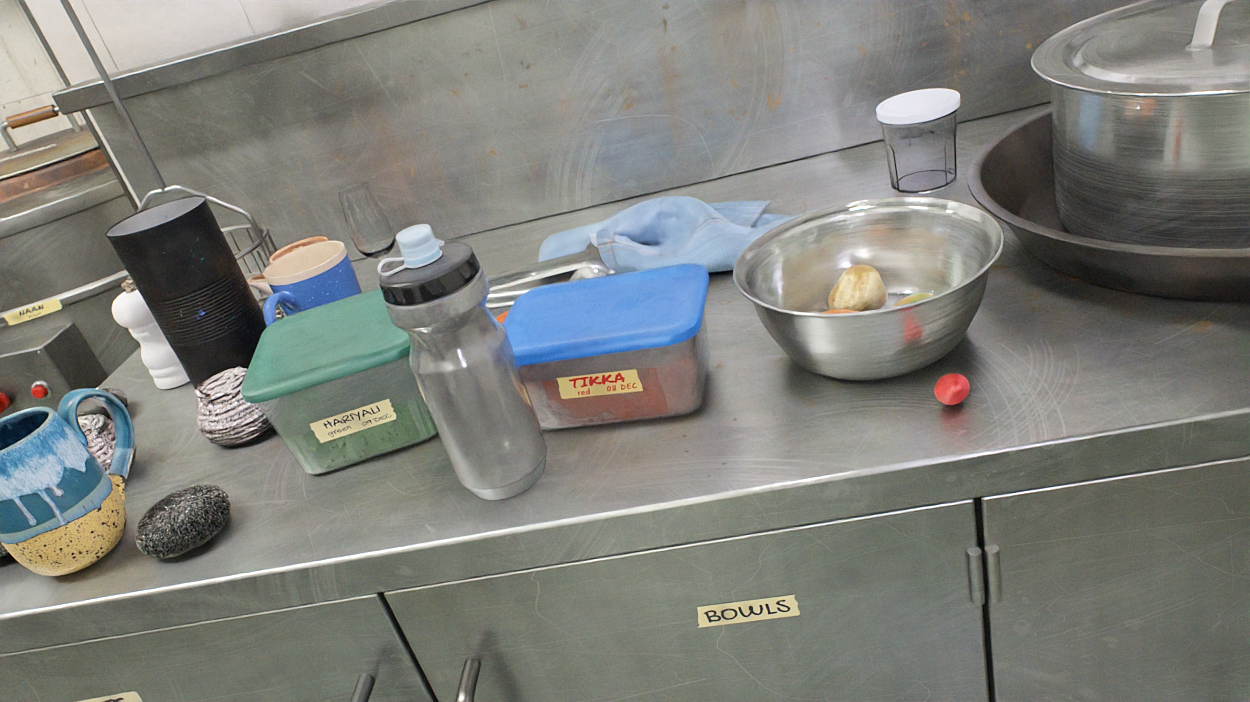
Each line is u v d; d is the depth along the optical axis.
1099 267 0.700
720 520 0.634
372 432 0.768
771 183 1.120
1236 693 0.706
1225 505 0.616
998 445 0.596
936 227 0.755
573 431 0.742
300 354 0.771
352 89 1.150
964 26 1.076
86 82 1.141
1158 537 0.633
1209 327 0.648
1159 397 0.597
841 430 0.652
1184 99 0.639
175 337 0.929
